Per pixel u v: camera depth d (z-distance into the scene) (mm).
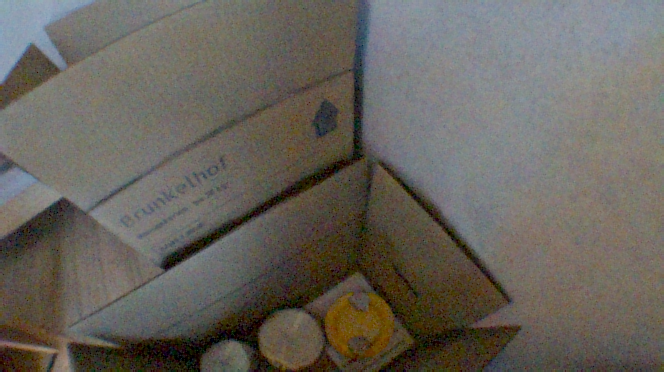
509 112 241
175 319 472
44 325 745
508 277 350
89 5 323
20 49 947
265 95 325
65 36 326
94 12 334
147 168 289
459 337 433
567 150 200
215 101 286
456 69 272
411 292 604
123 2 354
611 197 176
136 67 199
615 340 210
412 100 364
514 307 361
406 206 469
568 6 141
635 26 112
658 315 161
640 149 141
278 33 266
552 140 211
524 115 227
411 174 460
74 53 351
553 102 193
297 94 357
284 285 648
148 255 377
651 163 137
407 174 470
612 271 195
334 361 712
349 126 465
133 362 426
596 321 228
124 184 280
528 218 277
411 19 284
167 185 323
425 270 498
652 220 148
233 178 389
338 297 821
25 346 568
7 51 910
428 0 248
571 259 239
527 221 281
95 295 828
